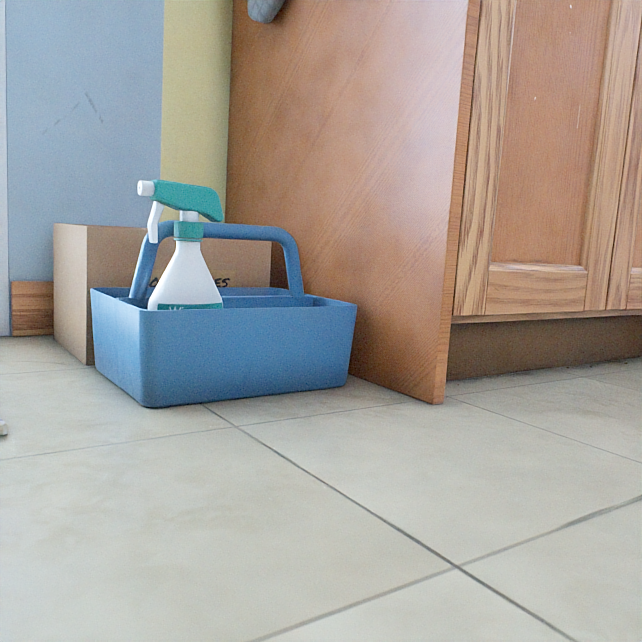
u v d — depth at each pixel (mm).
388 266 819
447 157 727
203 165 1172
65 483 475
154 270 889
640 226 984
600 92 869
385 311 827
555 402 813
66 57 1011
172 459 536
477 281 772
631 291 981
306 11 956
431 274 755
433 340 756
